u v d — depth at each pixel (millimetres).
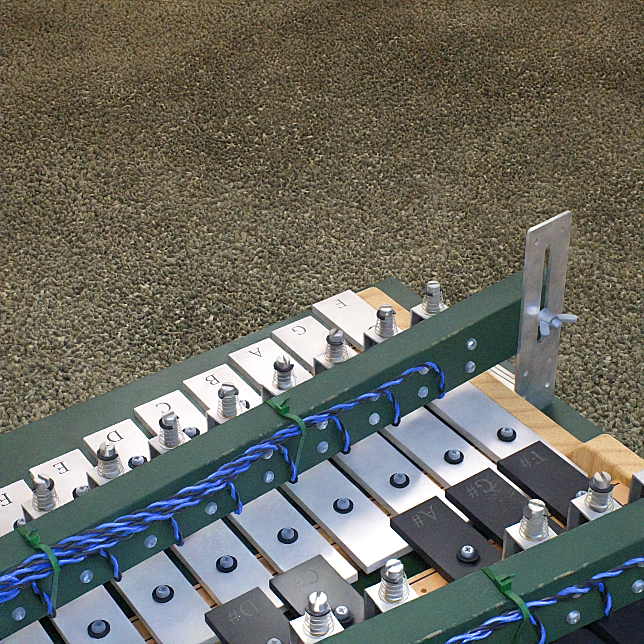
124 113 1055
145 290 846
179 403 667
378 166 974
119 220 916
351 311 731
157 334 804
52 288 846
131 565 557
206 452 565
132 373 775
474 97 1065
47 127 1037
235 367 698
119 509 537
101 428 706
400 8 1215
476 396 667
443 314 645
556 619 493
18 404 753
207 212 922
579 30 1161
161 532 560
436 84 1082
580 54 1127
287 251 874
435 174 956
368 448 636
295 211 922
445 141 1001
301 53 1138
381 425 627
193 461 560
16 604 523
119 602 604
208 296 835
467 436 647
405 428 648
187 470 556
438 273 853
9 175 968
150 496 545
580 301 825
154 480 551
